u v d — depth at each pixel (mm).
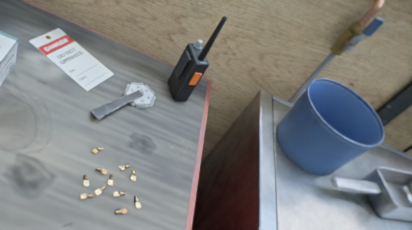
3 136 559
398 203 710
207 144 1042
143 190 584
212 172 874
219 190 787
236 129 834
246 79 864
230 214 687
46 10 785
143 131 660
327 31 745
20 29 716
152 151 639
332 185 681
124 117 666
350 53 768
